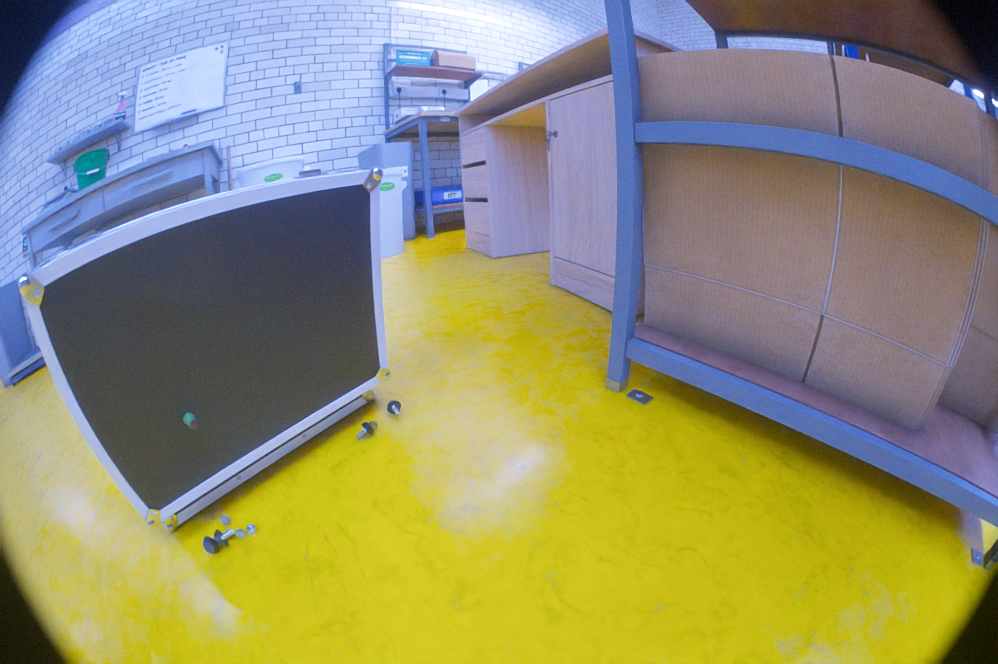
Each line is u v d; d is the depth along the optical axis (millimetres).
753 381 413
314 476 428
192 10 969
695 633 207
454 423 544
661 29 4270
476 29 2594
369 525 359
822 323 342
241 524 327
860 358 298
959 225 112
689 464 419
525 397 601
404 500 399
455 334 856
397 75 2309
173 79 1198
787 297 375
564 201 1003
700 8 474
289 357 375
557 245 1098
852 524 240
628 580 281
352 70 2131
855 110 186
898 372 245
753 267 403
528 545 337
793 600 195
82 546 158
